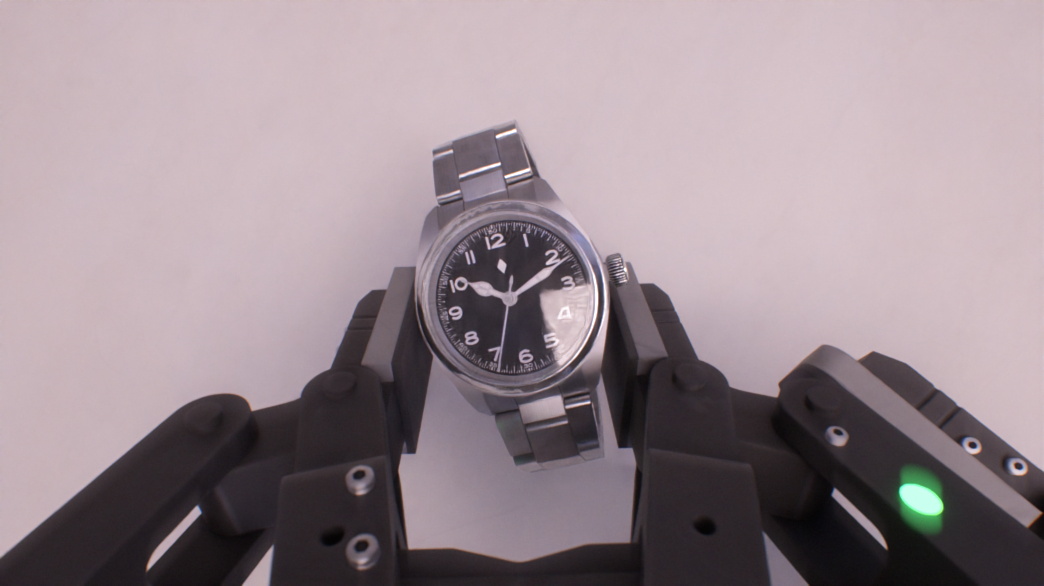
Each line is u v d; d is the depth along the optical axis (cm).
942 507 6.6
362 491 6.2
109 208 19.5
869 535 8.5
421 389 11.2
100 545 6.3
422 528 19.8
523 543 19.9
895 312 20.3
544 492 19.9
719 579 5.4
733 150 20.2
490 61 19.9
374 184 19.8
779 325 20.2
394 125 19.8
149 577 8.0
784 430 8.1
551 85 20.0
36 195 19.4
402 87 19.8
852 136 20.3
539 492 19.9
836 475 7.3
